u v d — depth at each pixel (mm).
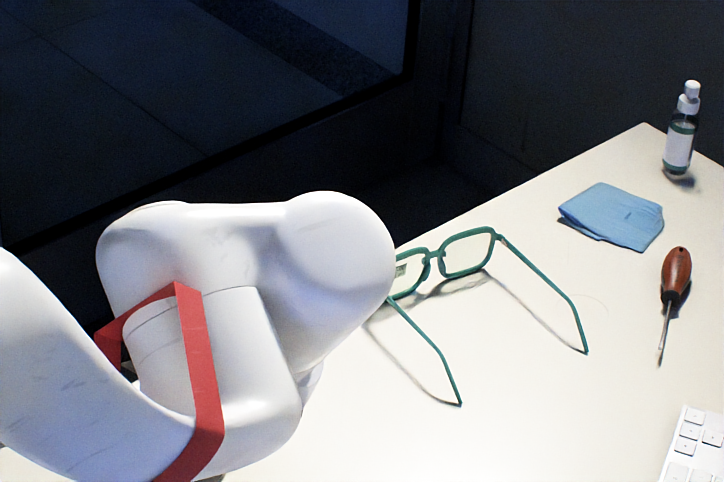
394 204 2747
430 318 1295
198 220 758
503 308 1312
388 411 1199
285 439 754
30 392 640
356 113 2640
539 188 1464
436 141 2923
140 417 666
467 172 2817
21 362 628
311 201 788
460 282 1338
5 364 621
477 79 2714
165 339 739
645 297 1336
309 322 780
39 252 2258
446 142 2841
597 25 2443
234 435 706
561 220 1423
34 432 659
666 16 2324
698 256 1390
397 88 2690
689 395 1233
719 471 1148
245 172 2507
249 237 769
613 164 1507
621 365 1259
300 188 2632
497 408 1208
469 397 1217
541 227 1412
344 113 2616
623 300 1330
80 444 664
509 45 2618
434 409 1203
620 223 1417
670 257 1347
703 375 1254
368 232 790
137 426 667
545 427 1194
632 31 2390
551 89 2580
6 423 650
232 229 765
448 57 2734
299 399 758
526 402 1216
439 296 1320
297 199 790
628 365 1260
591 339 1285
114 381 657
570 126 2579
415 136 2799
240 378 732
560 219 1424
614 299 1331
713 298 1340
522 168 2697
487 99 2714
